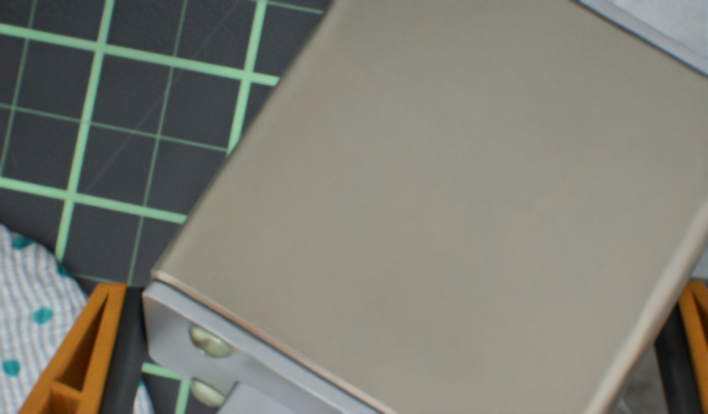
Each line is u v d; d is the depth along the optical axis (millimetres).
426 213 192
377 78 196
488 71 197
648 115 197
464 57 197
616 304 191
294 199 191
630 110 197
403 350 188
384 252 190
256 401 198
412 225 191
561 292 190
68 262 332
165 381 330
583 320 190
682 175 195
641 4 325
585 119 196
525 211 193
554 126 196
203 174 330
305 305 188
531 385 188
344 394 187
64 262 332
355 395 187
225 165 193
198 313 188
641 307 191
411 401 186
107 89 332
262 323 187
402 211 192
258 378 194
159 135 331
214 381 207
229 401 199
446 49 197
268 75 329
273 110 194
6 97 334
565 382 188
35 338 329
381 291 189
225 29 330
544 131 195
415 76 196
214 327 188
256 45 329
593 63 198
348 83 195
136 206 331
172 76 331
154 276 190
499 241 192
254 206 191
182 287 188
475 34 198
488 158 194
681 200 194
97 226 332
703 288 208
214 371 202
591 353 189
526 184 194
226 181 192
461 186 193
